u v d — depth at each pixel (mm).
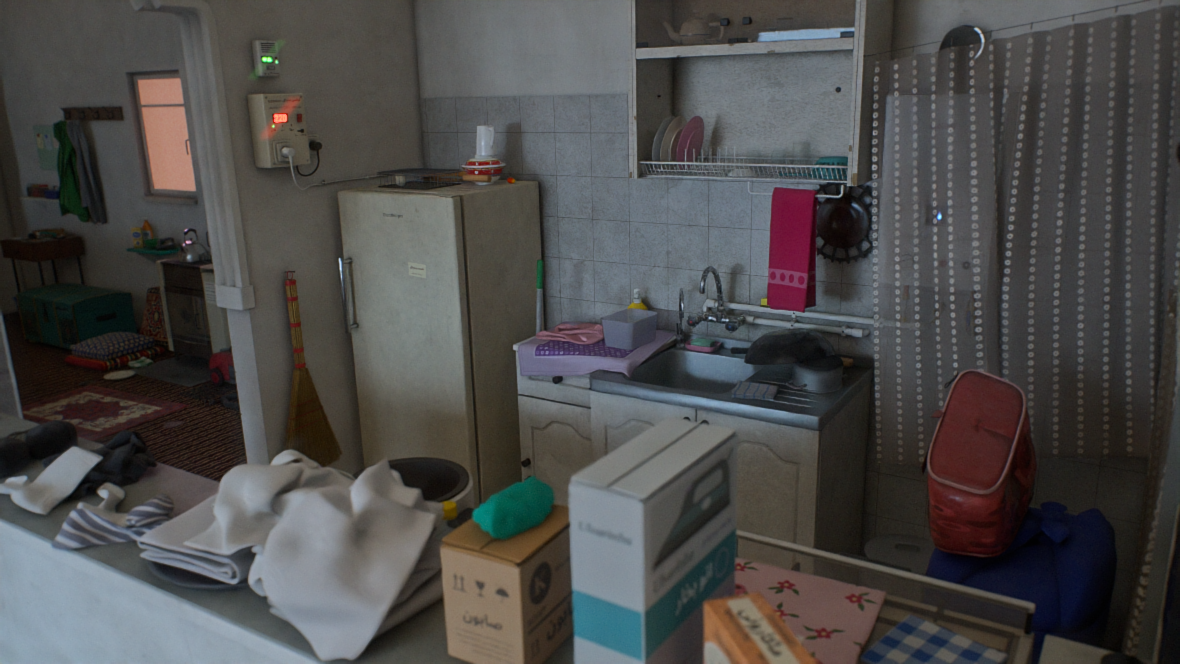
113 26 6504
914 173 2584
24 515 1733
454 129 3781
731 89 3089
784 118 3015
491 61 3609
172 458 4689
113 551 1586
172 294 6352
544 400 3351
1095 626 2009
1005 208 2532
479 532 1242
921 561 2874
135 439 1943
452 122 3778
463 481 1842
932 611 1699
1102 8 2486
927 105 2555
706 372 3291
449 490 1932
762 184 3121
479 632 1228
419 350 3426
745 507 2835
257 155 3169
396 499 1401
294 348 3407
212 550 1417
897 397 3047
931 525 2109
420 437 3538
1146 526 2164
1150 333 2477
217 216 3163
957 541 2062
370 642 1303
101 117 6820
